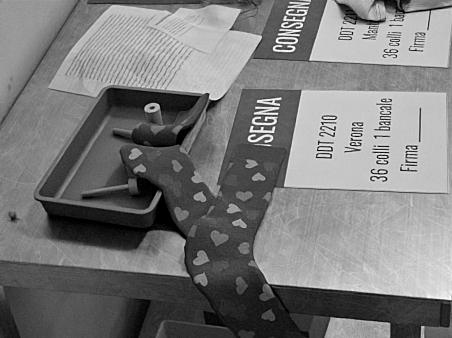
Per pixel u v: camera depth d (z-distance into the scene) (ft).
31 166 4.087
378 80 4.297
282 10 4.881
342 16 4.767
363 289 3.312
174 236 3.636
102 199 3.843
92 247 3.639
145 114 4.278
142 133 3.937
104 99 4.278
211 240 3.498
